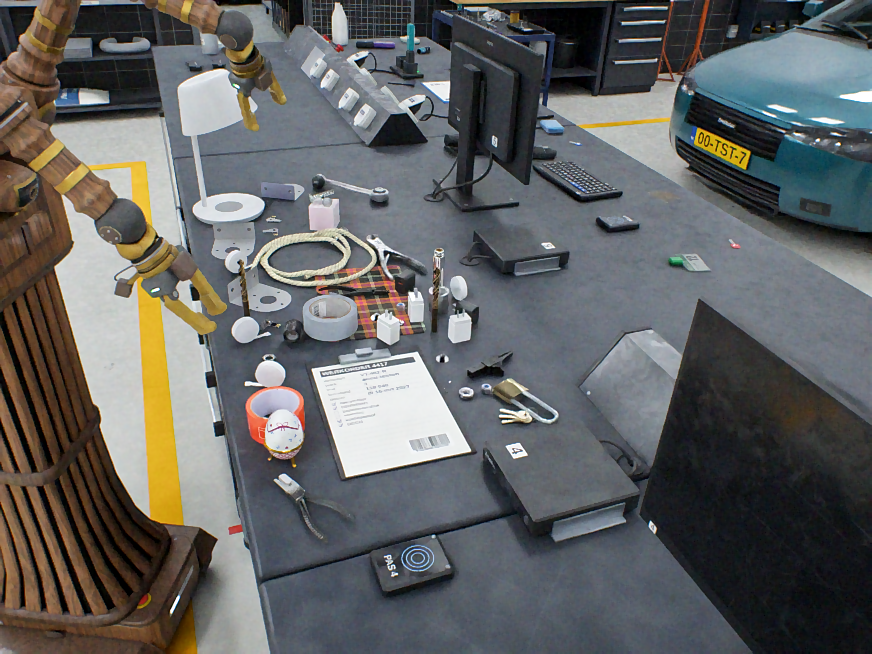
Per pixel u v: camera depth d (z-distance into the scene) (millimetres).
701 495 785
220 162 2268
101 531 1761
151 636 1811
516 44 1773
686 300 1632
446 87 3131
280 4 8573
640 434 1200
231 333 1452
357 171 2245
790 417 648
